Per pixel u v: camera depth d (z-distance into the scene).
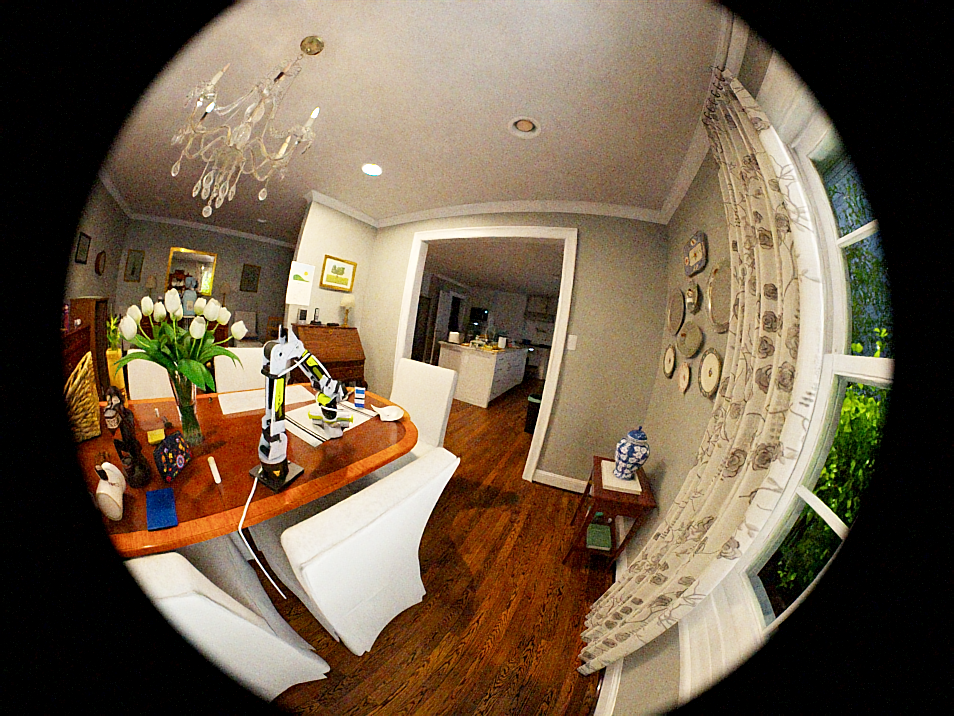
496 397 4.322
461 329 7.685
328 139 1.023
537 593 0.737
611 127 0.765
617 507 0.850
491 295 7.300
